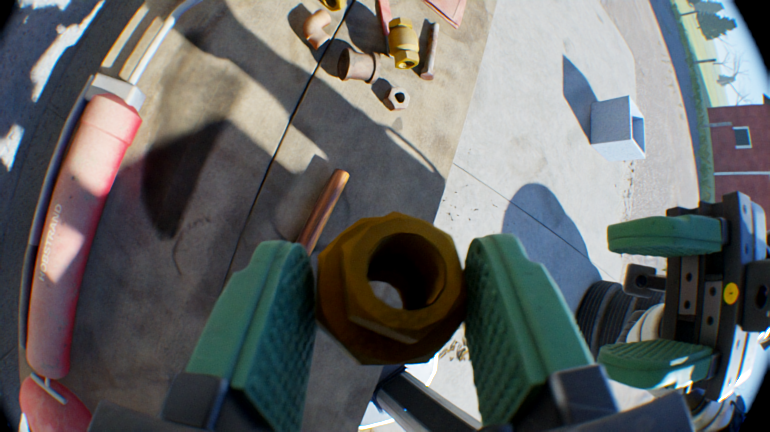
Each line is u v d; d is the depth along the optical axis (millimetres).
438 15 446
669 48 4799
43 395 189
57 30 219
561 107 2032
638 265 194
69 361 215
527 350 51
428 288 89
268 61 335
